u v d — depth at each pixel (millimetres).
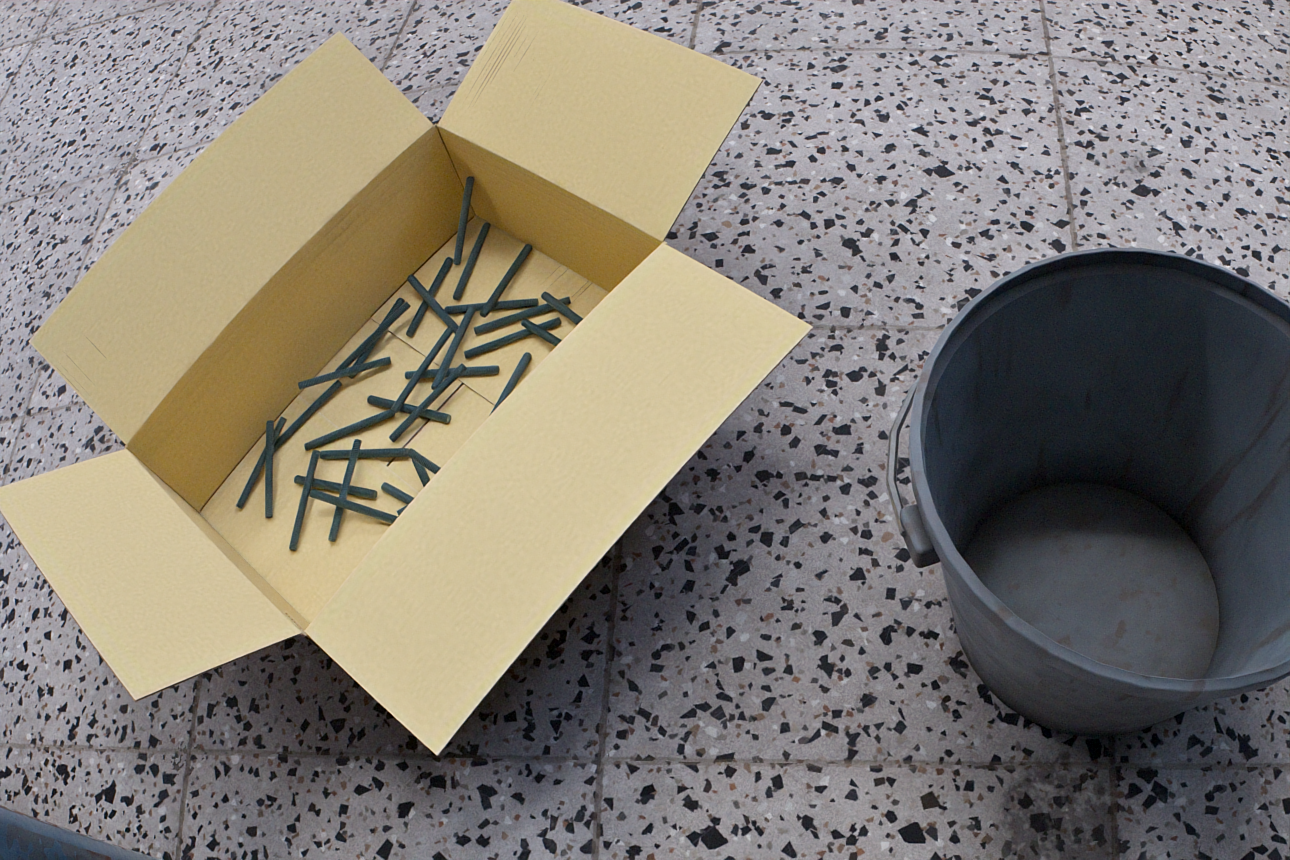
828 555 678
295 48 829
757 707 654
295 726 652
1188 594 666
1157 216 748
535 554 555
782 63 791
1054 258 500
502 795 641
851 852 632
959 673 659
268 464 682
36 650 668
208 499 692
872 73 787
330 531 676
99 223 780
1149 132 772
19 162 817
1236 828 634
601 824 636
